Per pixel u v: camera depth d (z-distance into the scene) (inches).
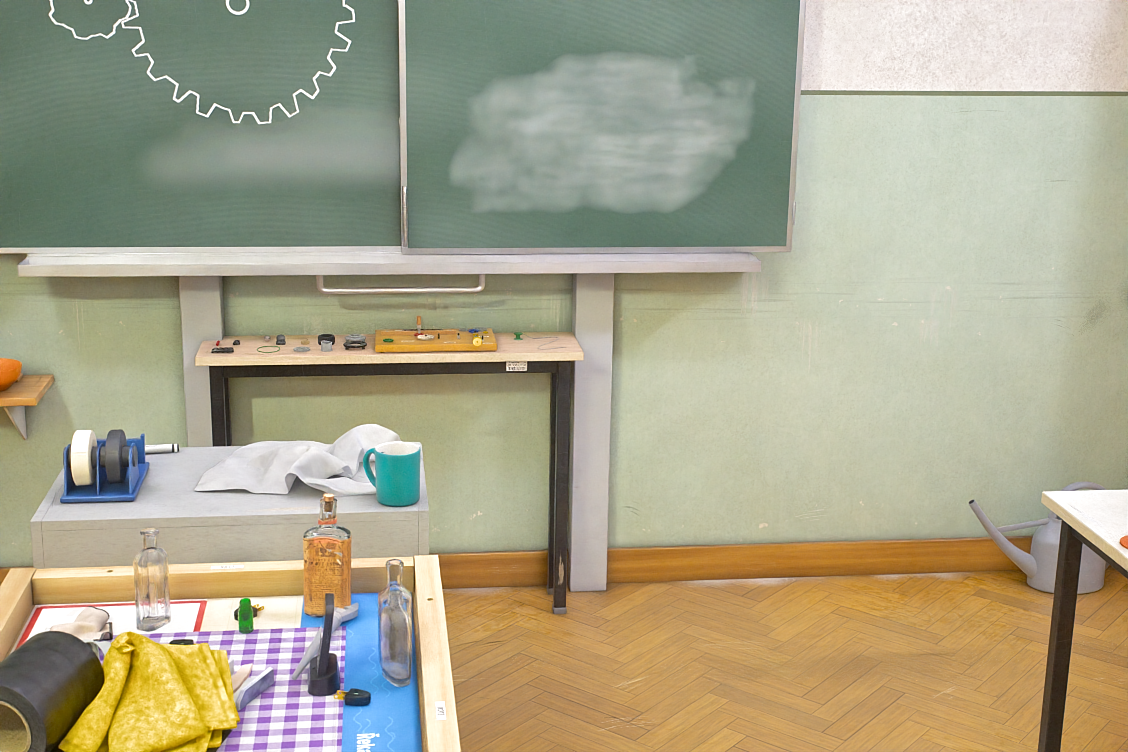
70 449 104.24
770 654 149.55
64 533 100.52
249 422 157.02
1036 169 160.58
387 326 156.21
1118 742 133.90
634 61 147.25
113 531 100.90
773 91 149.71
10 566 157.81
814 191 158.17
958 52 156.27
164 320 153.20
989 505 170.08
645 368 160.87
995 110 158.36
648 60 147.39
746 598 162.73
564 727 134.48
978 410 166.92
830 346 162.84
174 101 144.00
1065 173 161.10
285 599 94.70
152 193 145.94
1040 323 165.17
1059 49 157.53
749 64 148.72
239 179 146.62
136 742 74.17
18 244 145.63
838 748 131.79
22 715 72.72
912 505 168.91
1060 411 168.18
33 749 73.10
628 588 164.77
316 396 157.19
